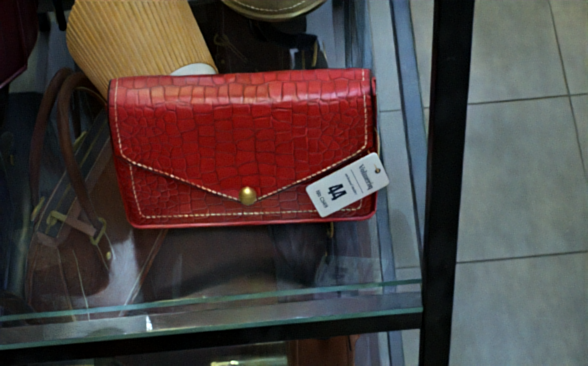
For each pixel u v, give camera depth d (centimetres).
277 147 88.5
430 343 94.0
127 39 94.3
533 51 256.5
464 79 75.4
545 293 224.6
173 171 89.7
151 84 86.8
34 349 91.2
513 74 253.2
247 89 86.4
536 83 251.7
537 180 238.4
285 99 86.1
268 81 86.7
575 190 236.9
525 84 251.7
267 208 93.5
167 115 86.5
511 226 232.8
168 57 93.6
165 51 93.7
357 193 91.9
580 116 246.7
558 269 227.4
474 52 256.8
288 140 88.1
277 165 89.5
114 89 86.7
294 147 88.5
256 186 90.7
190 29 96.2
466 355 218.1
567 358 217.2
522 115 247.3
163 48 93.8
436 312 91.4
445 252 86.6
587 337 219.4
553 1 264.1
